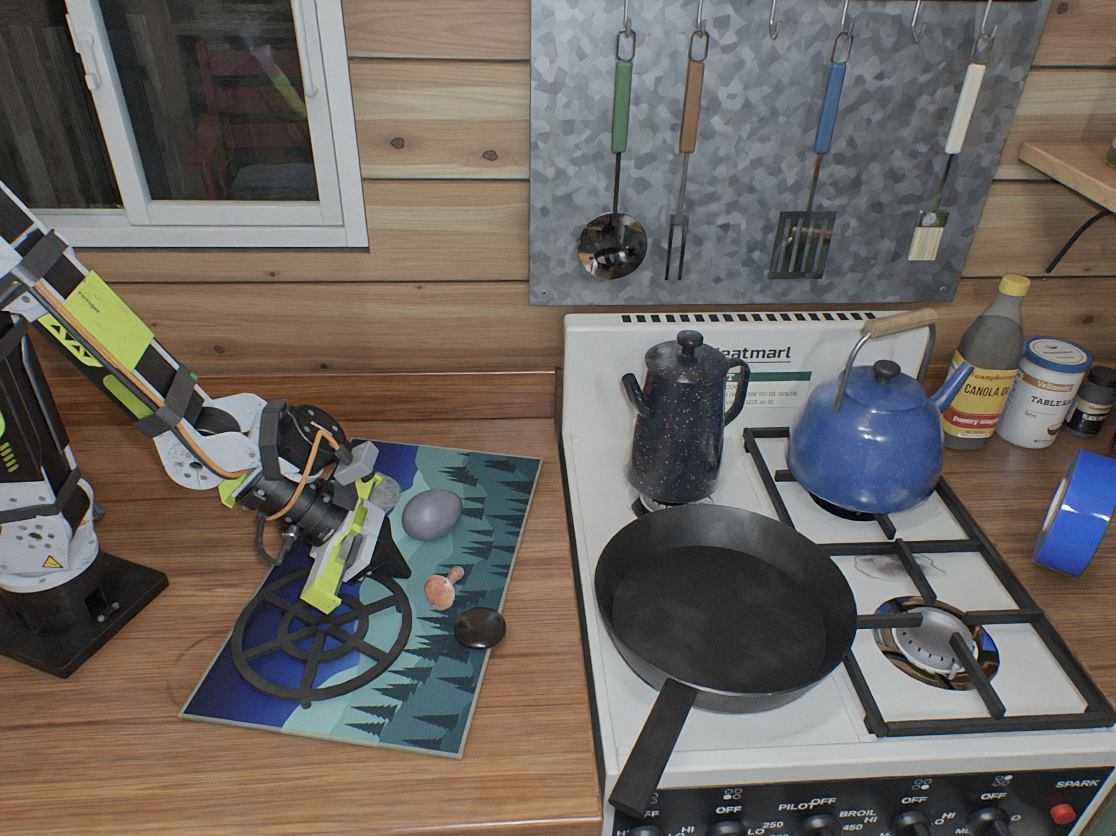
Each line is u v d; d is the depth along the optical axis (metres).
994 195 1.097
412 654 0.847
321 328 1.132
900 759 0.765
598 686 0.820
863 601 0.942
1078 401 1.198
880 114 1.011
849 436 0.974
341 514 0.835
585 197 1.042
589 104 0.978
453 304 1.127
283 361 1.157
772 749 0.768
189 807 0.712
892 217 1.089
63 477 0.802
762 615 0.856
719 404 0.960
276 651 0.846
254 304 1.105
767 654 0.814
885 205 1.078
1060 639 0.900
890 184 1.063
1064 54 1.001
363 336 1.144
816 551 0.878
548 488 1.083
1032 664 0.875
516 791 0.732
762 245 1.097
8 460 0.740
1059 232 1.135
